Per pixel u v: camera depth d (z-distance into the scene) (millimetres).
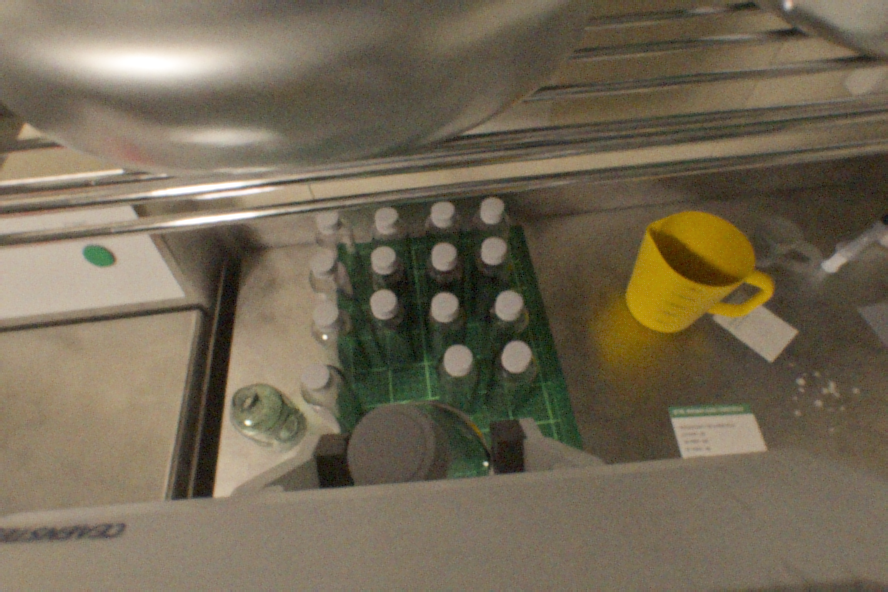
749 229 705
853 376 579
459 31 177
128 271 559
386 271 503
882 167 725
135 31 160
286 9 160
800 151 230
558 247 696
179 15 158
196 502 96
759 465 96
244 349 619
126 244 533
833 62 268
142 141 191
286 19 160
